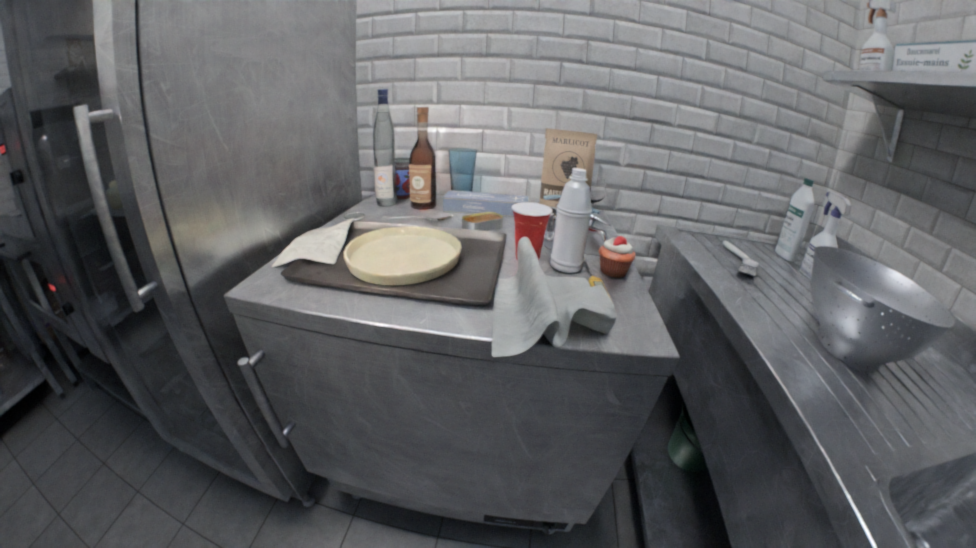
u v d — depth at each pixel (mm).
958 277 382
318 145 864
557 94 944
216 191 541
